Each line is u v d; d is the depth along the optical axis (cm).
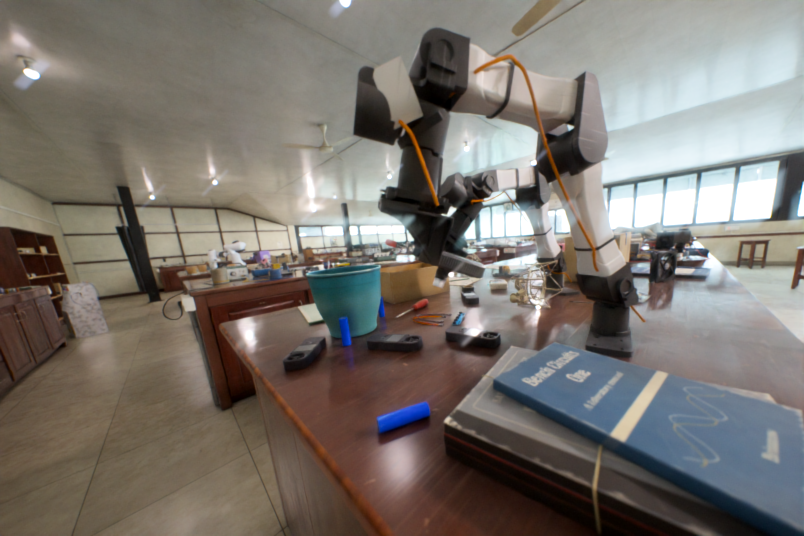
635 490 17.7
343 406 35.5
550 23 227.0
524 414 26.0
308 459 56.2
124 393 214.6
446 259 39.8
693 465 17.8
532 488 21.1
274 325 77.0
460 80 31.2
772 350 42.2
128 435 162.2
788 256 550.3
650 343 47.8
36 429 174.9
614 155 582.1
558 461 20.4
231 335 70.4
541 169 45.2
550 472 19.8
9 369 231.9
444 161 607.7
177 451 145.8
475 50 31.3
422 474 24.3
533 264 75.4
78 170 496.4
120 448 151.4
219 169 550.5
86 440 160.4
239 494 117.0
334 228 1608.3
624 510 17.2
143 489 123.1
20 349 252.7
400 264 286.2
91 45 216.4
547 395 26.6
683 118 443.4
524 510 20.5
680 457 18.5
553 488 19.9
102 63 236.7
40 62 230.4
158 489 122.5
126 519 109.3
